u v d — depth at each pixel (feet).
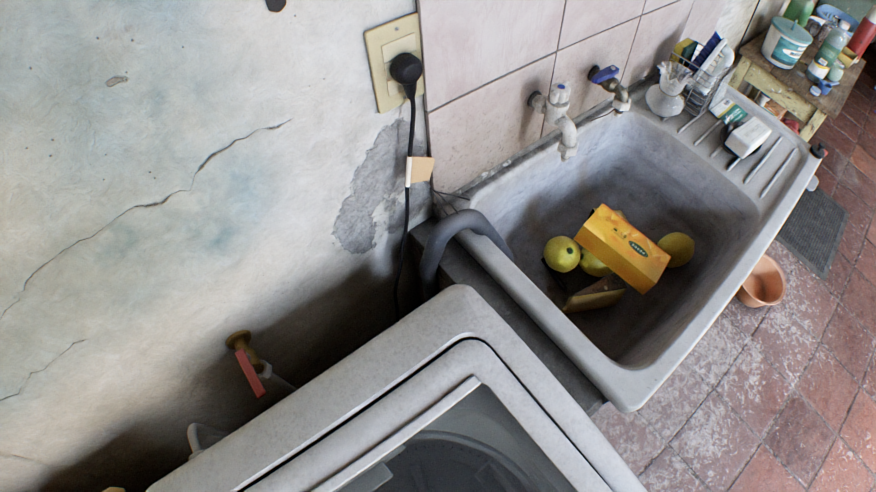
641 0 2.210
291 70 1.279
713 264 2.565
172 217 1.342
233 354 2.154
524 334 2.087
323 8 1.189
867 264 5.187
